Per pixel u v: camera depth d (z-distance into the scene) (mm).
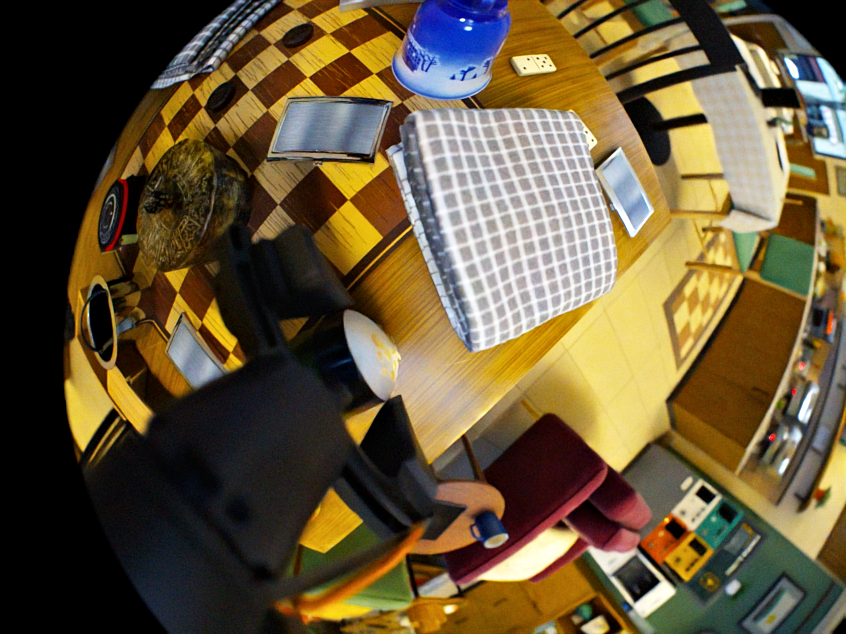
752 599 680
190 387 131
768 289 1702
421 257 203
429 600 1039
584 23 596
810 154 1049
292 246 81
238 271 68
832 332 1076
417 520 106
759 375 1426
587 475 781
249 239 72
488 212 146
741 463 1364
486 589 1869
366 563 65
